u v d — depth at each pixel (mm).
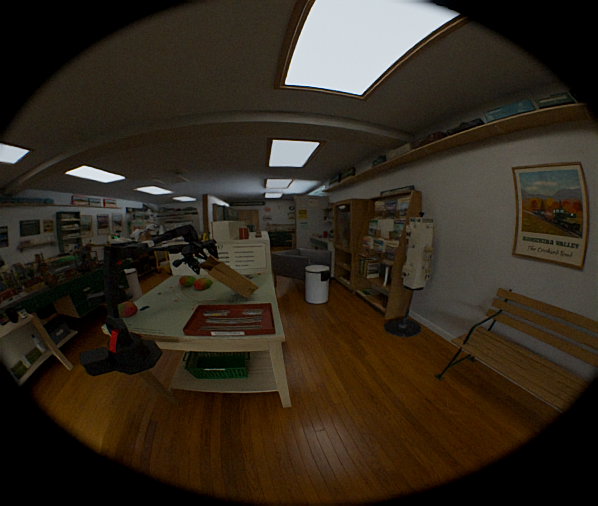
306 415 695
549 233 567
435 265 1634
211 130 1345
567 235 435
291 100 1122
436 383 823
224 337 582
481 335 846
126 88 464
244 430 527
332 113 1348
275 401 821
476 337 842
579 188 280
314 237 4206
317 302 2437
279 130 1501
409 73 603
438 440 286
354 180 3018
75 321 1153
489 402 428
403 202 1916
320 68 682
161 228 3575
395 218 2029
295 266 2793
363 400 802
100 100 438
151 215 6771
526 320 660
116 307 361
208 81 715
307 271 2416
